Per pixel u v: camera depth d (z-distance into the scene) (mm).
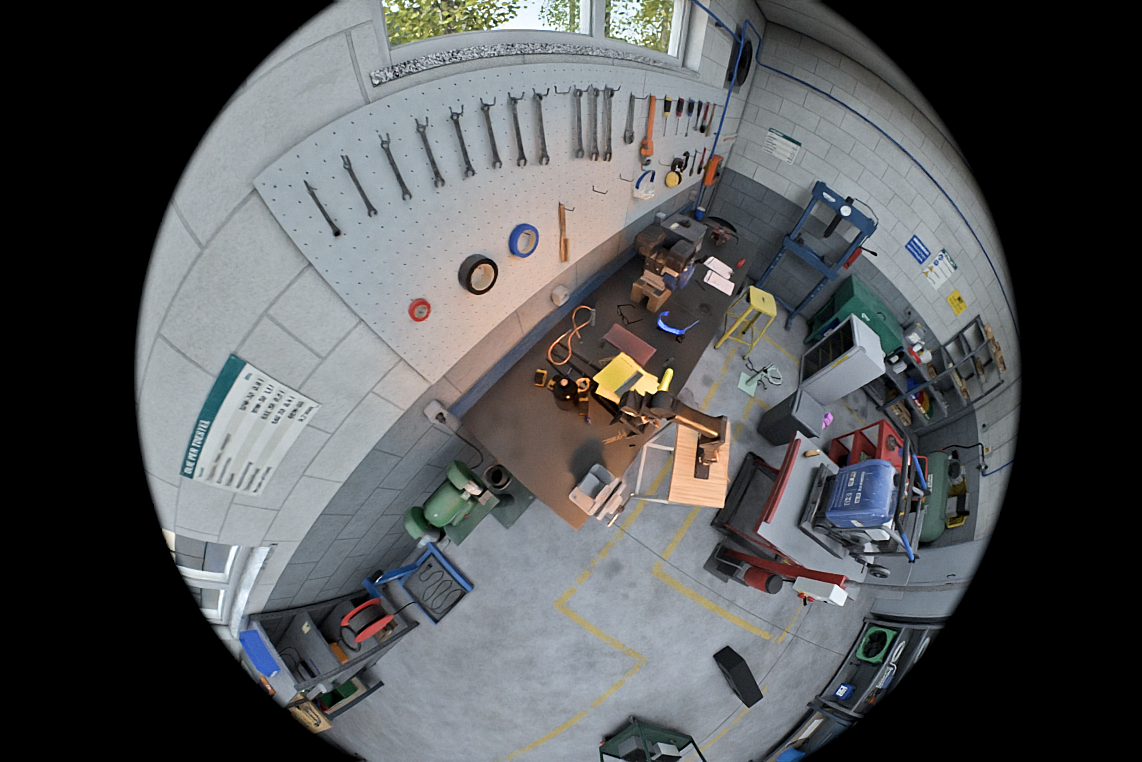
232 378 237
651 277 1294
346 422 597
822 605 1159
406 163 349
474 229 605
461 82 291
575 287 1312
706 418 702
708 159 1595
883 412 1999
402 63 185
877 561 757
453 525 892
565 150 635
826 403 2026
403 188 371
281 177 167
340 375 516
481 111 376
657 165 1081
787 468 1199
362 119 217
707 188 2052
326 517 644
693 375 2226
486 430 1092
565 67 397
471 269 627
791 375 2235
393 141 295
